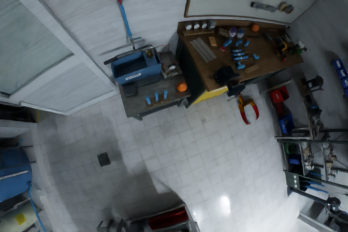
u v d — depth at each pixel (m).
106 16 0.542
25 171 0.993
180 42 1.041
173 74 1.100
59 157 1.392
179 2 0.628
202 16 0.792
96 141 1.520
